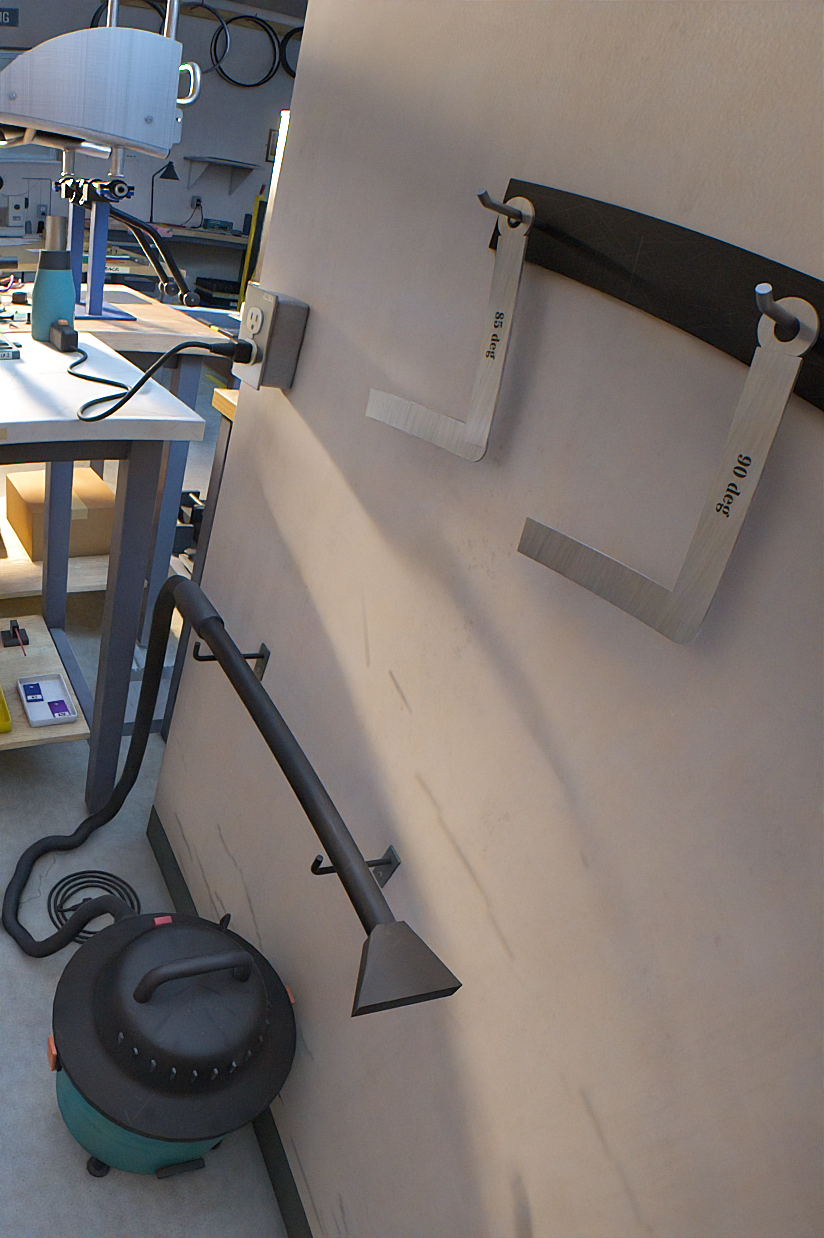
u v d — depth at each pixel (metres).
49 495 1.247
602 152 0.168
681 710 0.321
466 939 0.599
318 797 0.671
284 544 0.721
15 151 2.873
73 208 0.932
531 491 0.372
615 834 0.403
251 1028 0.835
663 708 0.334
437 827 0.607
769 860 0.283
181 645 1.425
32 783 1.597
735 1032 0.327
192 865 1.300
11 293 1.222
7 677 1.442
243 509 0.782
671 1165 0.389
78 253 1.032
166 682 1.787
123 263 1.900
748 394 0.174
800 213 0.106
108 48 0.517
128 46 0.514
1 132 0.791
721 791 0.307
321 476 0.607
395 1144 0.782
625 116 0.142
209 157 2.758
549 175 0.207
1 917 1.405
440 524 0.477
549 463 0.345
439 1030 0.666
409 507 0.504
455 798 0.572
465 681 0.516
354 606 0.635
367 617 0.621
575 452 0.320
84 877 1.471
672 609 0.280
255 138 2.774
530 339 0.303
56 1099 1.254
